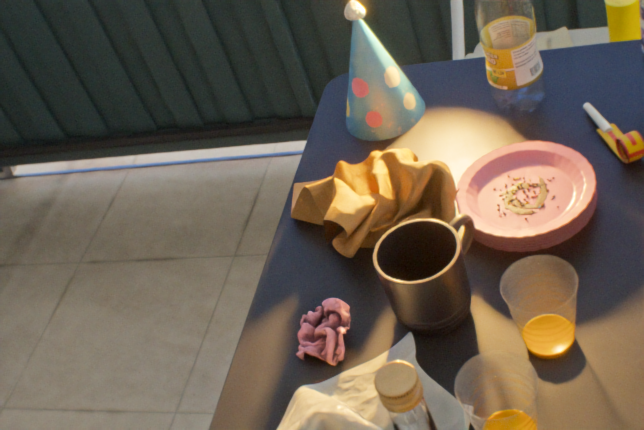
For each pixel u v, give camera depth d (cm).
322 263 103.7
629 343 84.4
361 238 99.1
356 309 97.1
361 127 117.4
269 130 234.8
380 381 56.9
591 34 168.7
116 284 226.5
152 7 220.0
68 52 236.2
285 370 93.8
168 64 230.4
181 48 227.3
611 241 93.9
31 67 242.8
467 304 90.5
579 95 112.2
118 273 229.3
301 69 221.7
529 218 96.2
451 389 86.3
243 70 228.2
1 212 264.4
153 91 239.7
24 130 261.2
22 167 279.0
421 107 118.4
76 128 256.0
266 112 236.7
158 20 222.5
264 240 222.6
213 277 218.2
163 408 192.8
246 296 210.2
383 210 99.5
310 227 108.7
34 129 260.0
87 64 237.8
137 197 250.5
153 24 222.2
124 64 235.1
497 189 100.8
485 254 97.5
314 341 94.9
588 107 108.2
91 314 221.0
